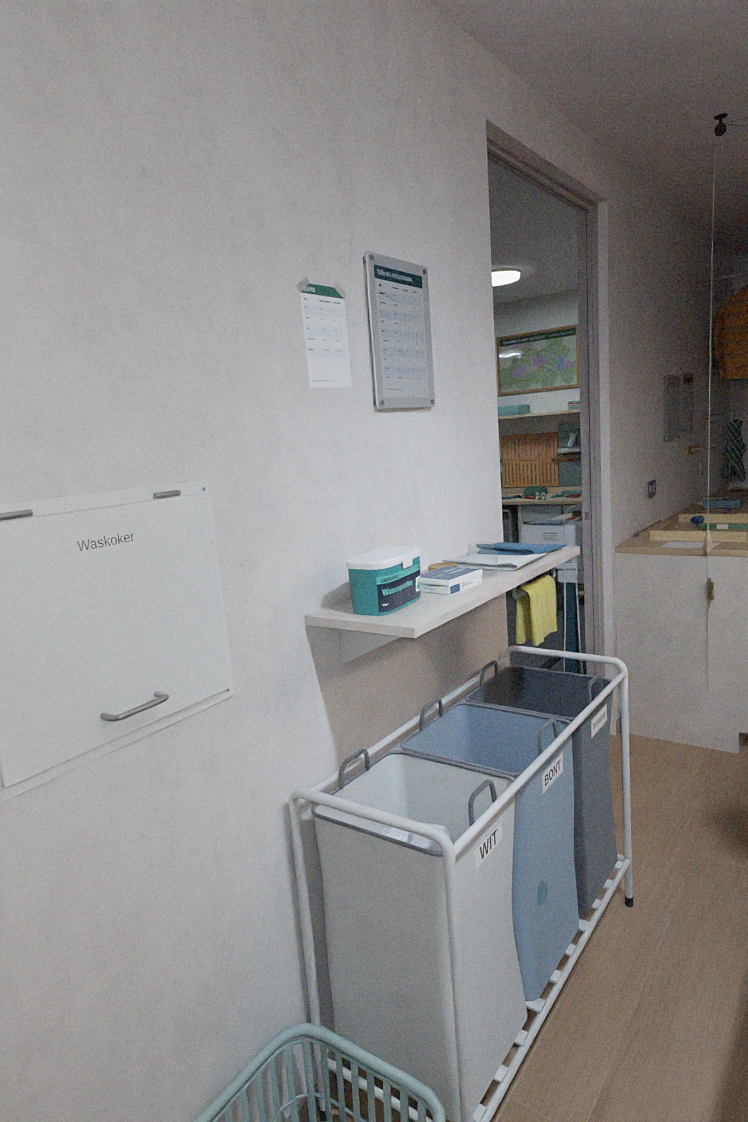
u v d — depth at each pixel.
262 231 1.359
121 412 1.126
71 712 1.057
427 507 1.891
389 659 1.773
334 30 1.506
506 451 6.417
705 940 2.030
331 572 1.571
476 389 2.086
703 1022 1.767
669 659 3.178
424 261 1.827
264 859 1.436
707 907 2.161
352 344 1.598
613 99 2.428
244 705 1.371
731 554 2.945
